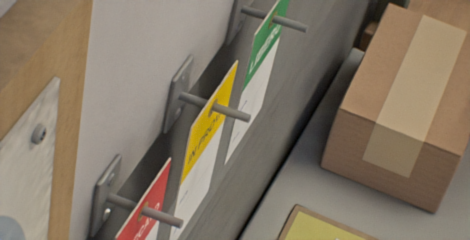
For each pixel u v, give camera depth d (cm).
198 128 68.3
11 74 40.0
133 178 69.3
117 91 58.8
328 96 130.8
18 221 46.2
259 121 102.0
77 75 46.1
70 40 43.7
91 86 54.6
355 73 120.9
